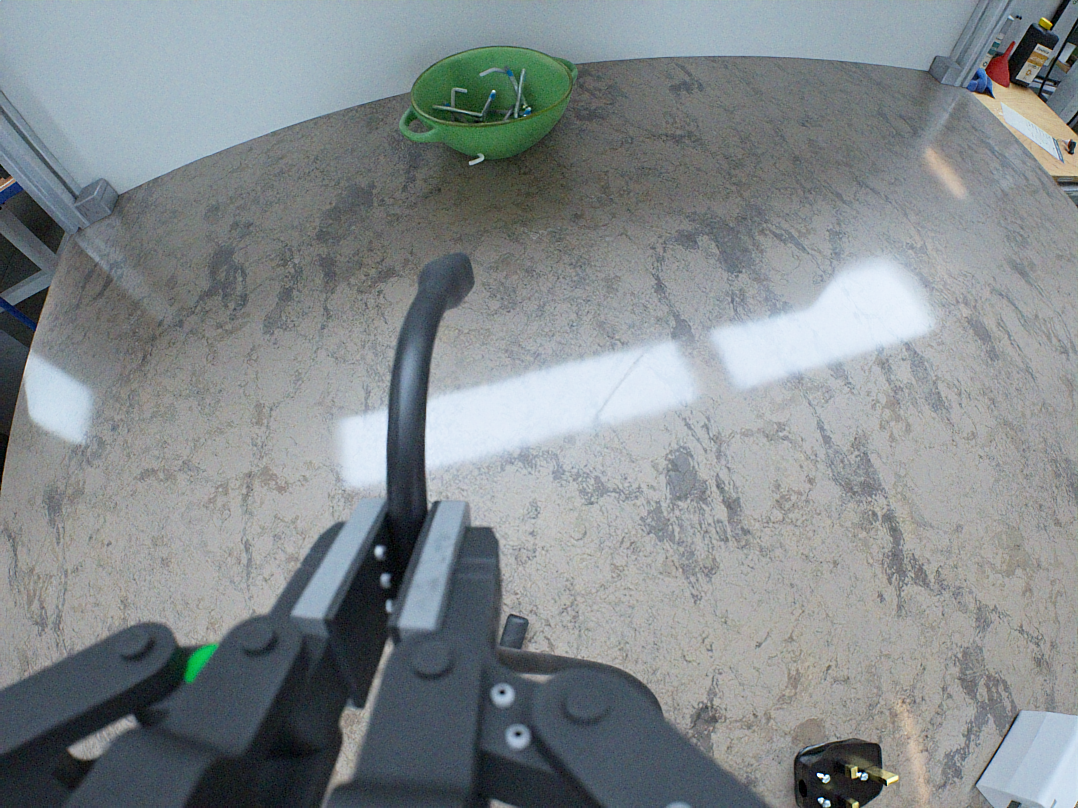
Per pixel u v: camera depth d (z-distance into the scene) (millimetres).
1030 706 201
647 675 244
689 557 273
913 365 323
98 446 311
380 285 365
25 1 220
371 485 297
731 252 371
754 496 287
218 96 411
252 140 473
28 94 295
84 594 259
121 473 301
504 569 274
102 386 336
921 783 194
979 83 822
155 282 384
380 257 378
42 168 351
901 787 195
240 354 343
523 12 433
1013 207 414
